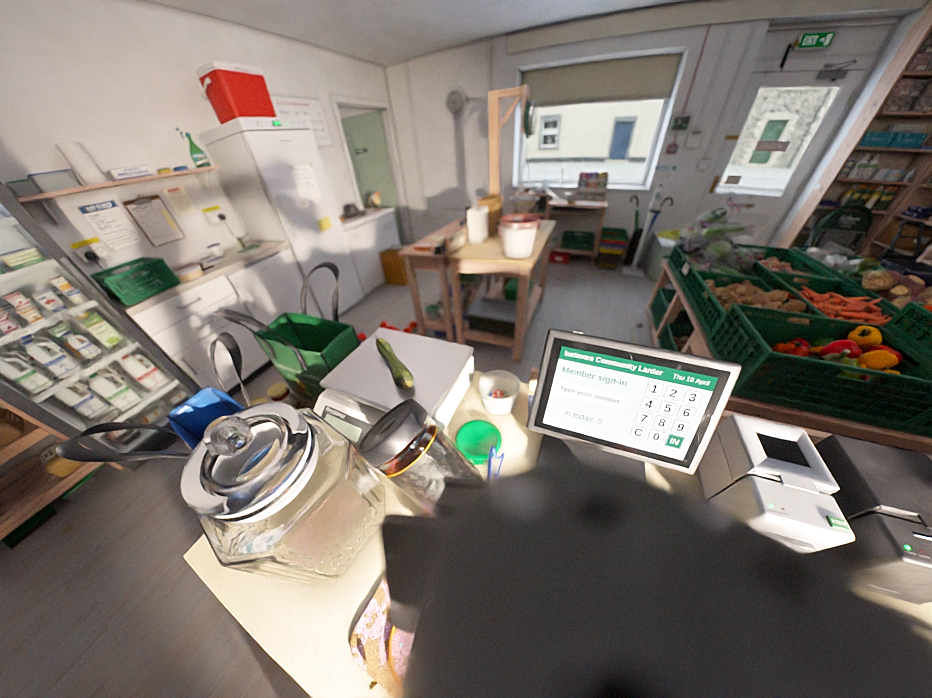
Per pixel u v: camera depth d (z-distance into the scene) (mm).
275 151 1699
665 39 2000
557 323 2322
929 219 1613
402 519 110
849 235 2067
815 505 275
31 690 663
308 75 2251
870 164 1807
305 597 339
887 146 1685
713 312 1233
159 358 1380
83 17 1058
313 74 2289
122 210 1434
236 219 2074
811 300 1143
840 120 1901
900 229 1585
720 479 370
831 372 757
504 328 1900
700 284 1428
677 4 1825
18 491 1127
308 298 2281
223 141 1610
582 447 489
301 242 2084
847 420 814
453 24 2145
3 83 915
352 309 2828
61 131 1123
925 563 209
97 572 977
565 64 2505
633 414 366
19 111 981
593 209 3041
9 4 856
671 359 334
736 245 1709
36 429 1057
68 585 930
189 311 1479
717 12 1760
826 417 836
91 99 1183
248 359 1899
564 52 2336
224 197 1947
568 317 2386
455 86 2890
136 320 1253
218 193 1901
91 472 1330
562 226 3470
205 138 1656
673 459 353
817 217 2180
